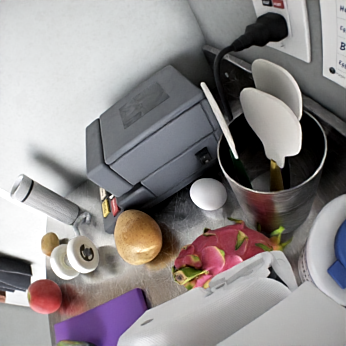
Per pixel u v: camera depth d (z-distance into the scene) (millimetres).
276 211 164
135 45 325
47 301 289
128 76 362
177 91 241
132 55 336
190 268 167
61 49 281
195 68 396
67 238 408
